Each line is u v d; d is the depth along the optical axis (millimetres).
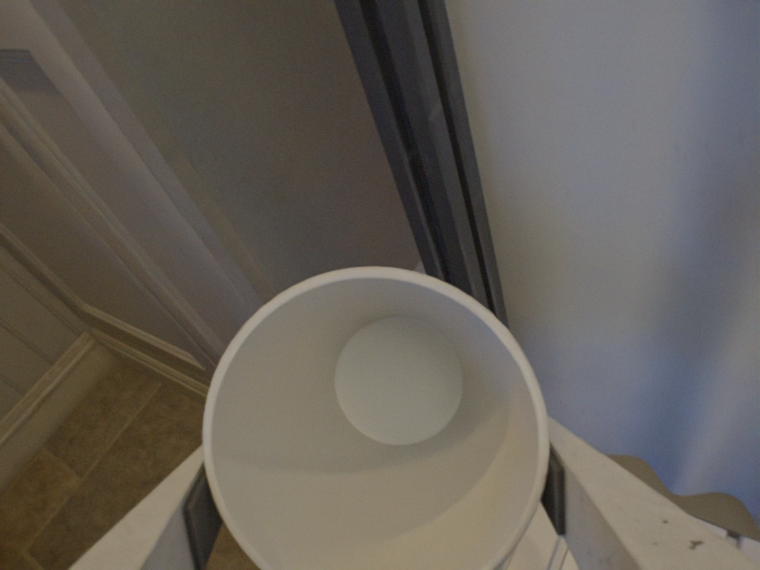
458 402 231
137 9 531
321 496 172
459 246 284
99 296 1405
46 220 1109
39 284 1623
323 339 197
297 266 813
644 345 370
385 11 200
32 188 989
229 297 830
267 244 753
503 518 135
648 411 432
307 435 192
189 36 583
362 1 206
